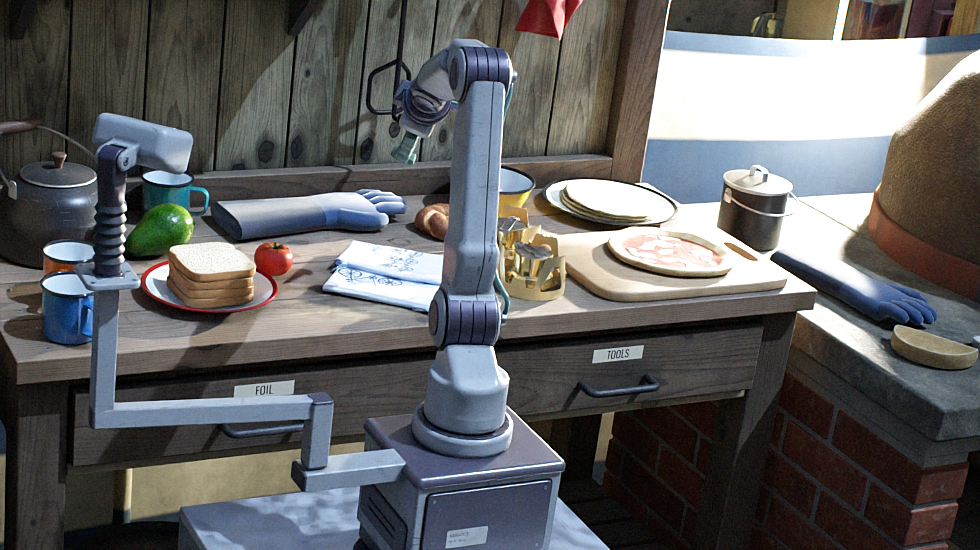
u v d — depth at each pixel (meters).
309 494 2.406
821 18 3.602
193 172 2.865
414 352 2.545
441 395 2.084
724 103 3.444
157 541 2.823
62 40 2.693
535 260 2.624
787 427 2.979
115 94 2.763
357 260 2.652
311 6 2.769
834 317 2.899
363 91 2.943
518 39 3.028
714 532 2.952
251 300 2.495
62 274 2.354
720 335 2.751
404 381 2.534
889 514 2.751
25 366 2.262
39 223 2.528
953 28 3.794
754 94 3.458
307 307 2.516
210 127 2.852
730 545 2.960
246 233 2.719
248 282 2.478
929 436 2.626
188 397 2.395
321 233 2.802
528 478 2.097
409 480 2.046
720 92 3.431
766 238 3.153
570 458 3.400
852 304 2.932
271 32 2.832
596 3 3.066
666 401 2.782
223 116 2.854
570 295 2.659
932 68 3.628
